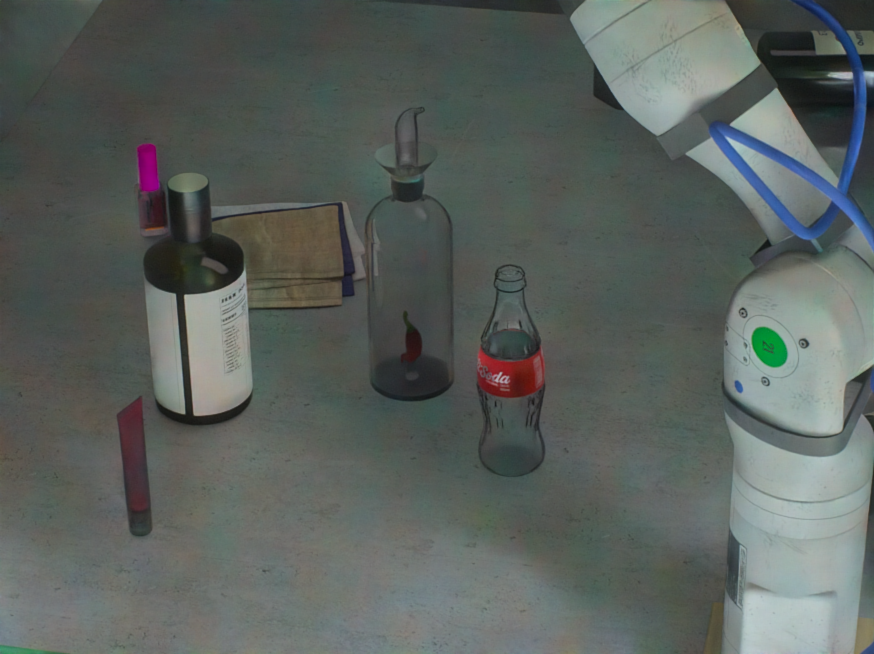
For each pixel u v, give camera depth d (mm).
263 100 2543
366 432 2054
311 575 1898
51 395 2105
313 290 2227
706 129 1607
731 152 1598
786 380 1612
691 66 1603
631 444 2034
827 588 1701
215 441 2046
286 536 1939
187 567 1908
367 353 2152
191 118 2513
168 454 2032
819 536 1675
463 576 1895
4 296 2238
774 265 1609
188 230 1990
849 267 1608
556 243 2299
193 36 2669
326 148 2456
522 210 2350
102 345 2168
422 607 1864
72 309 2218
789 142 1629
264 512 1965
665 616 1851
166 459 2026
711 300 2214
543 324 2186
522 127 2486
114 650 1827
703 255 2278
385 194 2379
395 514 1961
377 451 2031
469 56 2618
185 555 1921
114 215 2355
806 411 1616
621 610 1858
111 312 2213
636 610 1857
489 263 2272
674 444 2033
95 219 2349
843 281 1599
